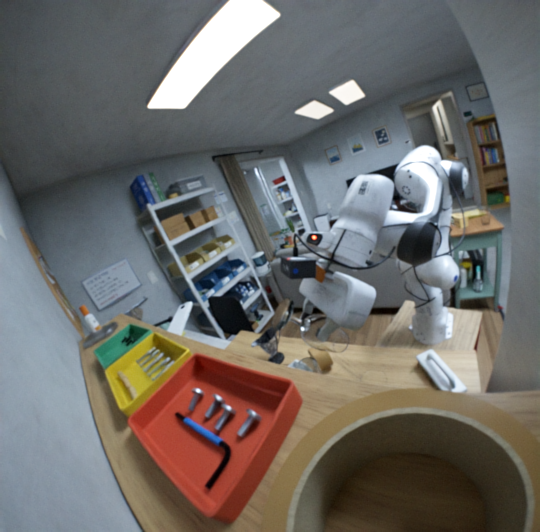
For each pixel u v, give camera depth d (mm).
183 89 1076
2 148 612
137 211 1856
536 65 71
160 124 1439
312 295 396
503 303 1209
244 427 124
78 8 301
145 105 1109
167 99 1102
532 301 204
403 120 2934
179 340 300
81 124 920
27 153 799
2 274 180
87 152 1230
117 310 1619
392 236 358
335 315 302
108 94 832
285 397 122
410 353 554
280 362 757
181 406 169
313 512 56
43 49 357
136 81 857
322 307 346
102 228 1597
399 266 745
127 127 1239
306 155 4222
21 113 541
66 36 377
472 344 605
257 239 3066
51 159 1017
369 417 71
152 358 272
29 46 302
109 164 1611
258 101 1777
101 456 126
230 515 71
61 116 754
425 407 63
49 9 231
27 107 541
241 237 2898
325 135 3807
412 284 710
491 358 948
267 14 684
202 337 1414
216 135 2226
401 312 954
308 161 4265
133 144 1520
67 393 174
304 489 55
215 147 2632
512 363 261
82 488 67
